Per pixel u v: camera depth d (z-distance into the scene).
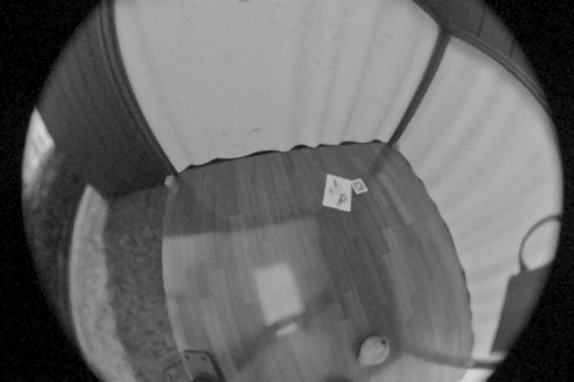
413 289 0.273
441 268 0.298
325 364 0.179
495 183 0.177
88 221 0.708
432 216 0.405
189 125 0.324
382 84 0.353
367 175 0.473
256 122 0.398
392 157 0.548
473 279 0.223
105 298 0.394
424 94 0.350
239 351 0.187
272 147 0.491
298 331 0.228
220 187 0.401
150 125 0.257
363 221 0.381
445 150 0.360
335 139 0.520
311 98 0.378
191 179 0.407
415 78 0.332
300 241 0.341
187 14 0.104
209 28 0.151
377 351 0.150
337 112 0.426
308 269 0.307
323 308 0.259
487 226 0.205
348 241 0.348
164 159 0.331
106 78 0.245
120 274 0.595
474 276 0.224
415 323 0.215
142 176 0.964
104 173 0.689
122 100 0.147
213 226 0.339
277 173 0.444
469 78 0.159
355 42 0.237
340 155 0.512
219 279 0.274
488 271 0.167
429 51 0.224
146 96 0.201
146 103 0.211
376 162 0.516
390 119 0.509
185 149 0.382
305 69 0.298
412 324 0.215
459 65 0.170
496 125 0.131
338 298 0.272
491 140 0.166
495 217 0.176
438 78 0.276
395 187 0.458
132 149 0.727
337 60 0.282
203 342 0.182
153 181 1.069
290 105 0.362
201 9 0.107
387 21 0.174
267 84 0.310
